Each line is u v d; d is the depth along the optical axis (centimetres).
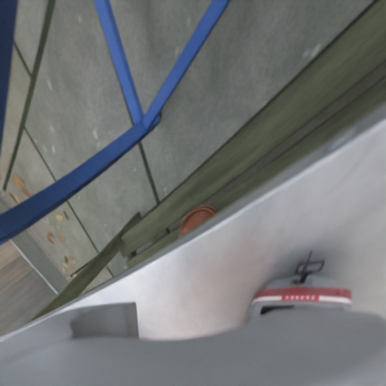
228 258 12.3
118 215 95.8
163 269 14.7
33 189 108.3
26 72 79.4
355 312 6.8
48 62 74.7
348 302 9.5
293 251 11.0
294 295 10.3
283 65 56.6
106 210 96.9
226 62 59.2
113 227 101.2
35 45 74.0
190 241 12.5
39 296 136.1
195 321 17.1
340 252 10.4
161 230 73.4
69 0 65.4
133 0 60.4
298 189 9.5
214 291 14.2
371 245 10.0
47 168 97.7
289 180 9.4
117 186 87.8
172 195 64.9
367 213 9.3
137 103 61.3
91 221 104.6
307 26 53.3
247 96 60.9
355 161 8.6
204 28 50.3
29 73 79.4
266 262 11.7
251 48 56.9
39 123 87.0
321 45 53.9
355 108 45.5
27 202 39.2
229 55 58.5
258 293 11.3
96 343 5.3
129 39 63.9
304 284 10.9
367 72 43.2
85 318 8.1
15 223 37.6
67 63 72.6
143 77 66.6
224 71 60.1
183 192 63.2
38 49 74.4
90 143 82.6
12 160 103.8
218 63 59.8
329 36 53.1
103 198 93.8
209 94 63.1
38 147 93.1
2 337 51.6
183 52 53.0
